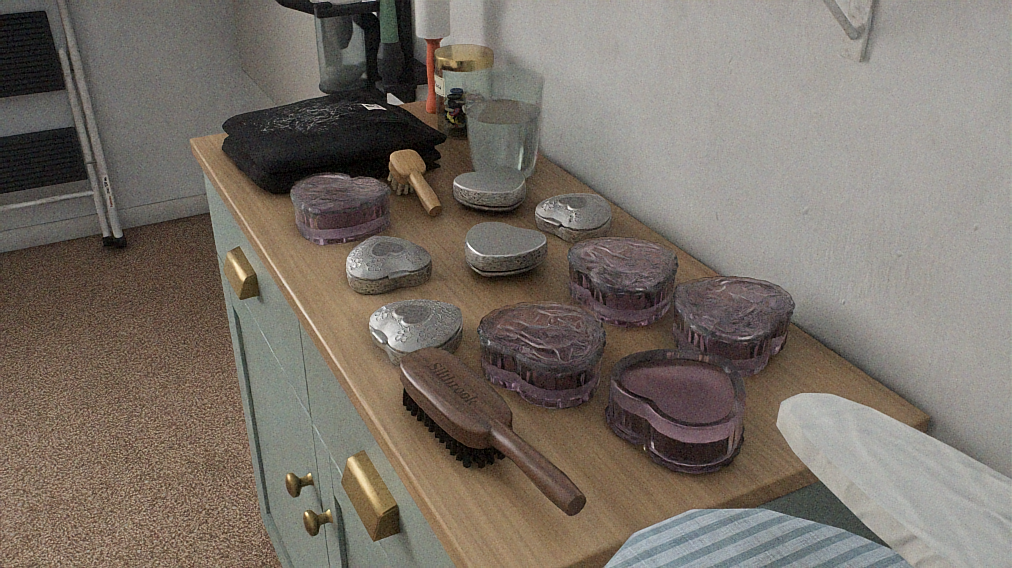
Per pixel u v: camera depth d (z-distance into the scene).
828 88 0.837
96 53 2.698
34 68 2.585
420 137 1.237
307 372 1.046
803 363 0.868
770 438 0.774
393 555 0.884
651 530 0.604
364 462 0.878
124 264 2.745
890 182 0.800
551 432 0.780
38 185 2.670
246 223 1.120
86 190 2.850
